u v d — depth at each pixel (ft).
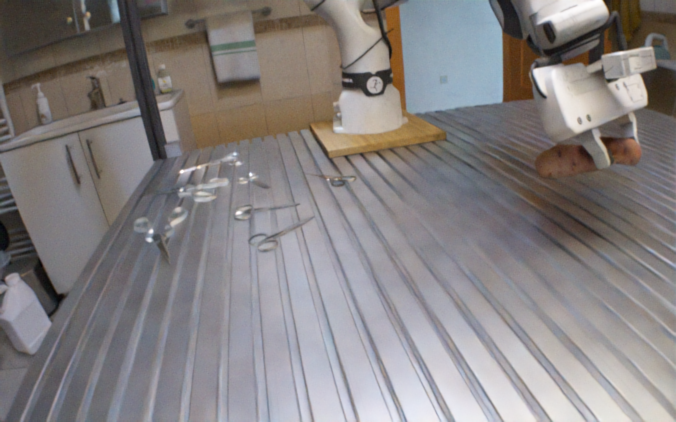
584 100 1.181
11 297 4.276
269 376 1.026
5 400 3.612
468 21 11.787
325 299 1.316
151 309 1.347
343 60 2.801
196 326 1.303
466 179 2.088
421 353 1.041
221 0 5.540
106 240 1.908
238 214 2.011
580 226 1.503
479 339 1.054
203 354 1.123
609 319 1.008
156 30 5.472
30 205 4.620
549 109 1.193
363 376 0.994
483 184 2.004
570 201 1.737
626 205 1.597
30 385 0.991
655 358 0.855
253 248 1.760
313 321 1.221
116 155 4.707
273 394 0.967
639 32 5.756
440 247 1.519
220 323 1.256
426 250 1.513
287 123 6.591
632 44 6.014
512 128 2.880
